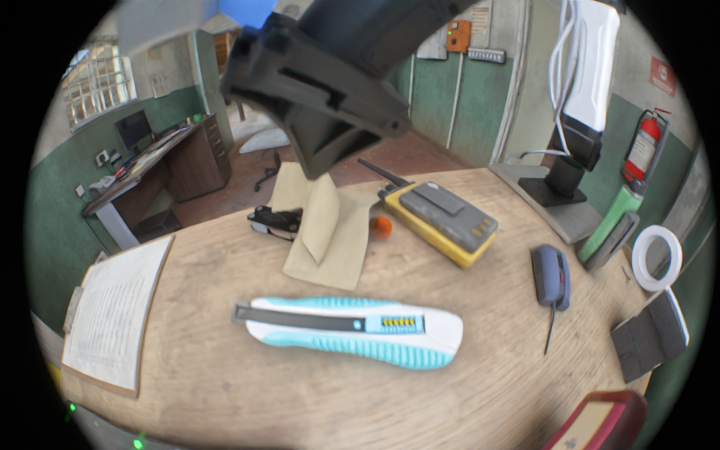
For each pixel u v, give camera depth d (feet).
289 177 0.505
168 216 3.130
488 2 2.569
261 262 0.614
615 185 2.077
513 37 2.771
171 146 2.712
